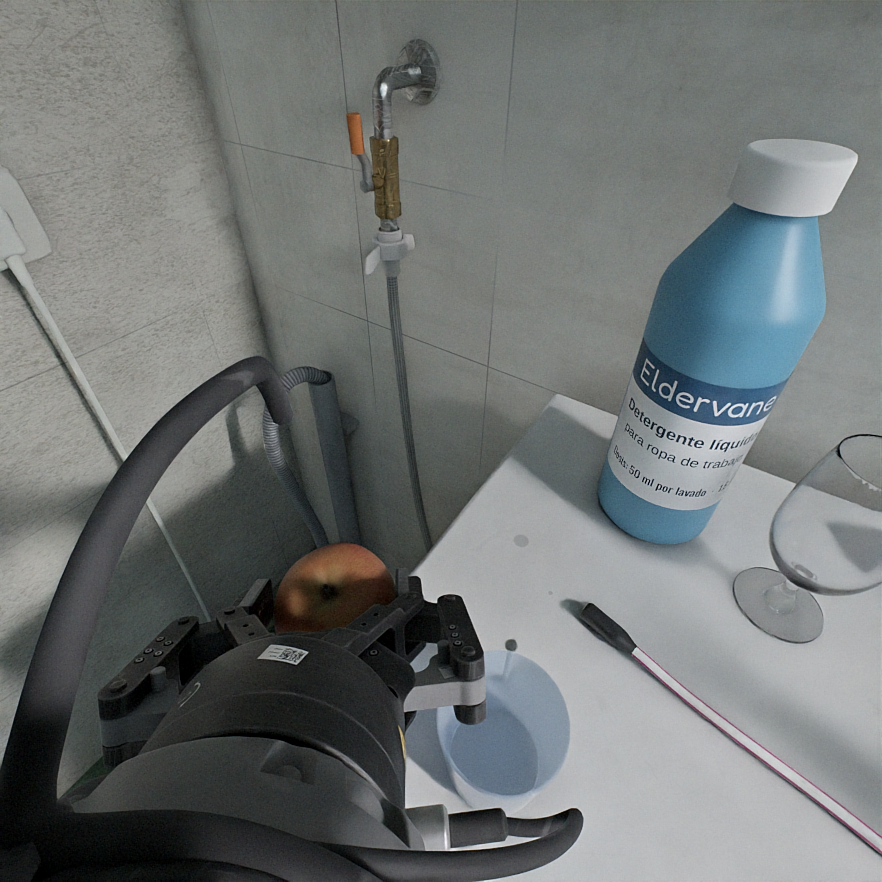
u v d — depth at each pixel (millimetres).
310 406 948
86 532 74
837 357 422
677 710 315
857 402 432
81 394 672
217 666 147
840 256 385
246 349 876
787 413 468
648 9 371
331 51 530
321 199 650
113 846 64
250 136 660
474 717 184
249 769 89
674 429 332
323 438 851
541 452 486
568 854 263
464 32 447
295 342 861
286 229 719
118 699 173
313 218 677
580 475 464
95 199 605
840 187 252
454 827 127
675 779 288
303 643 153
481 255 561
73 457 693
